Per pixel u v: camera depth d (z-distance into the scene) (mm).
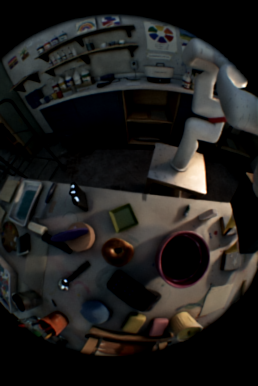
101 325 191
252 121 59
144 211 377
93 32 436
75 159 1679
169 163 616
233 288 135
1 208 489
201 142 1090
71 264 322
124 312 216
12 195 525
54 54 709
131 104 1377
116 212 387
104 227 373
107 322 197
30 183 535
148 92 1154
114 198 421
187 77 545
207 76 189
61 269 315
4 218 468
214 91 591
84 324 193
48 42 453
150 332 137
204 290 192
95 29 375
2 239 392
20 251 335
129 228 339
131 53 697
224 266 198
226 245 245
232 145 1019
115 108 1030
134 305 203
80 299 253
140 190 1232
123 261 287
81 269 308
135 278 274
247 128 76
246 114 61
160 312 194
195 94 274
